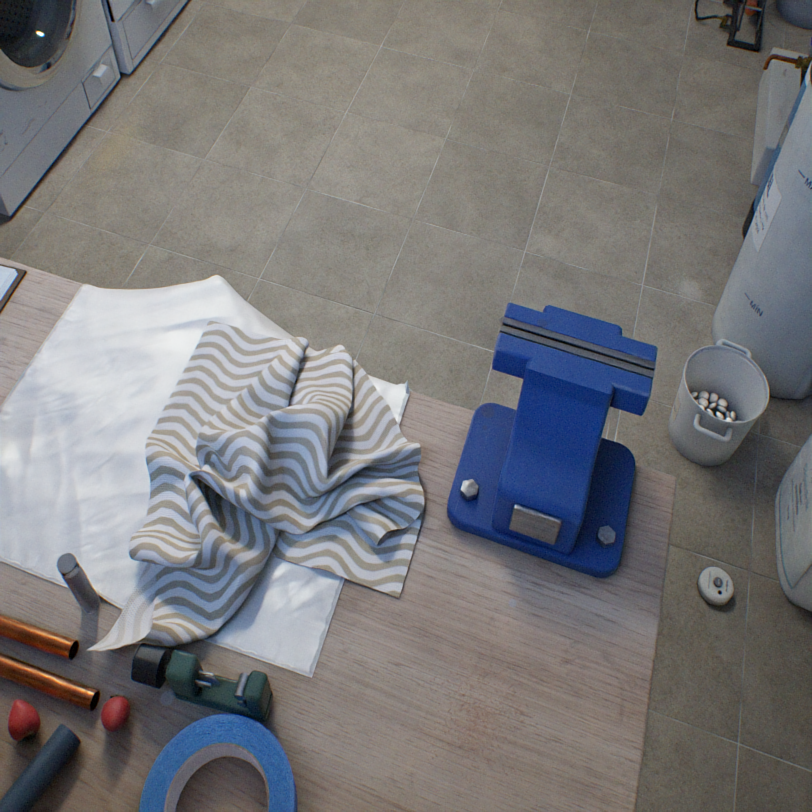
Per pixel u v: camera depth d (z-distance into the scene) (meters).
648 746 1.528
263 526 0.745
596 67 2.666
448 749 0.656
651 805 1.474
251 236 2.219
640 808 1.471
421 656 0.696
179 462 0.764
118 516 0.759
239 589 0.700
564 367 0.703
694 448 1.828
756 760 1.519
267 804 0.606
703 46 2.743
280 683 0.681
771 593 1.697
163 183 2.323
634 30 2.784
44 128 2.267
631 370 0.703
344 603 0.719
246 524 0.742
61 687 0.661
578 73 2.647
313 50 2.681
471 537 0.756
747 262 1.847
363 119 2.497
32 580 0.725
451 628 0.709
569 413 0.713
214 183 2.328
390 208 2.290
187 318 0.887
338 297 2.108
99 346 0.865
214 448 0.757
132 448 0.798
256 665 0.688
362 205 2.294
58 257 2.162
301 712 0.669
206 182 2.330
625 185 2.363
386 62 2.655
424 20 2.788
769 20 2.836
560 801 0.637
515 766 0.650
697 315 2.103
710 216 2.301
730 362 1.843
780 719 1.560
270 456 0.745
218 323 0.881
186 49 2.668
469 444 0.793
